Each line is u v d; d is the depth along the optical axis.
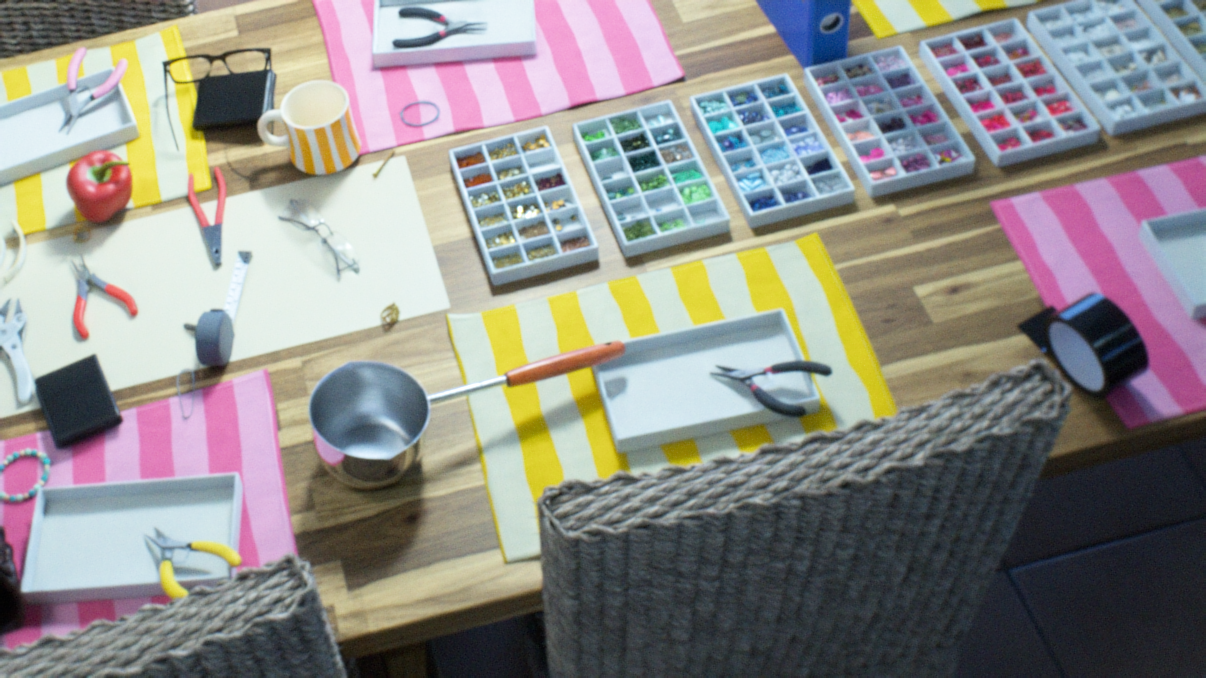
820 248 1.905
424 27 2.268
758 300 1.869
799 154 1.998
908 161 1.974
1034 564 2.419
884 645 1.788
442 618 1.646
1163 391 1.718
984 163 1.974
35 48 2.386
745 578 1.521
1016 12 2.152
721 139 2.040
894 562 1.580
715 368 1.805
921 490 1.455
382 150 2.116
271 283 1.978
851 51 2.138
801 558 1.503
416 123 2.141
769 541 1.460
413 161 2.095
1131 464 2.514
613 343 1.798
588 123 2.075
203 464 1.804
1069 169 1.951
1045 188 1.935
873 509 1.459
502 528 1.700
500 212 2.006
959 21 2.153
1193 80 1.999
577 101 2.127
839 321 1.833
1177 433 1.701
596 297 1.900
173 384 1.889
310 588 1.399
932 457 1.419
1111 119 1.969
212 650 1.378
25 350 1.951
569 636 1.579
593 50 2.199
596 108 2.122
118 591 1.688
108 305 1.986
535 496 1.723
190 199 2.084
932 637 1.817
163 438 1.833
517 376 1.770
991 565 1.690
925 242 1.900
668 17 2.229
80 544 1.746
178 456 1.815
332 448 1.698
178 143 2.170
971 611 1.791
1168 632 2.320
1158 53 2.049
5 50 2.385
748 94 2.093
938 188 1.955
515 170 2.052
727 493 1.416
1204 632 2.313
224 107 2.164
